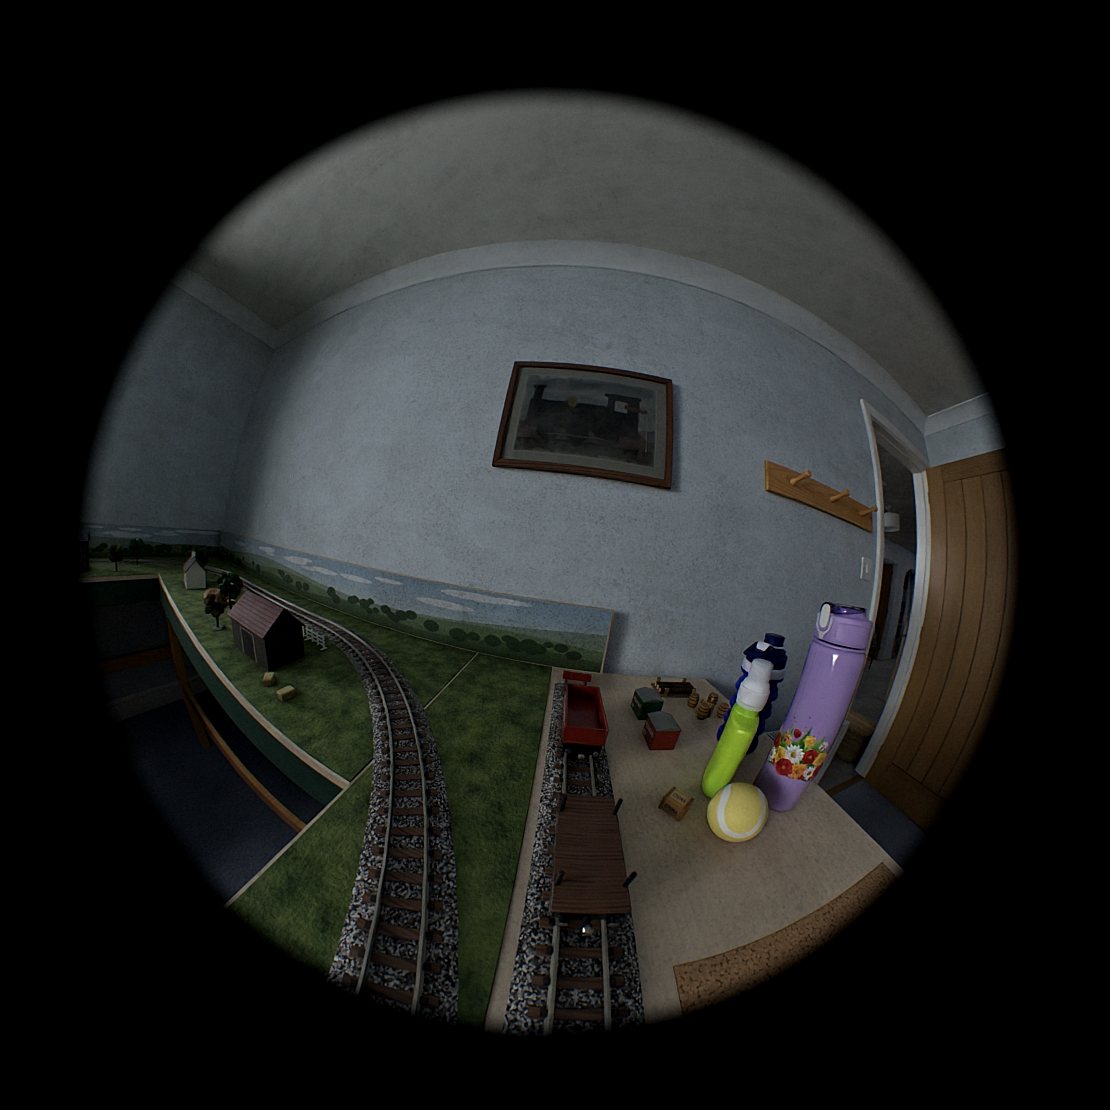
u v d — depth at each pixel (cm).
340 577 63.0
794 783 13.9
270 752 17.3
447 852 12.1
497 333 60.5
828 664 15.2
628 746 31.0
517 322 59.9
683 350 55.7
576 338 58.5
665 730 29.5
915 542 157.4
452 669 48.2
